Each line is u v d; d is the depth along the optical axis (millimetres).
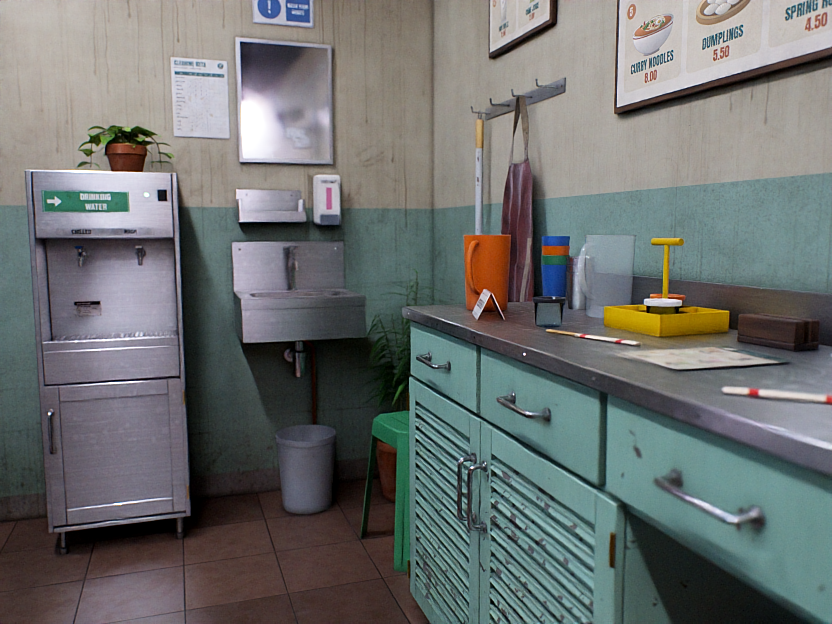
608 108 1857
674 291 1611
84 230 2333
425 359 1748
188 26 2741
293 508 2787
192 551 2463
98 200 2337
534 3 2170
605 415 1054
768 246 1373
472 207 2728
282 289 2951
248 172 2871
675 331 1358
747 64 1381
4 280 2630
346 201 3013
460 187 2834
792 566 724
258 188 2890
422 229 3136
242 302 2544
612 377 993
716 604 1096
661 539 1048
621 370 1025
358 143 3003
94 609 2086
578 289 1799
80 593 2178
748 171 1414
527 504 1285
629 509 1018
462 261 2845
